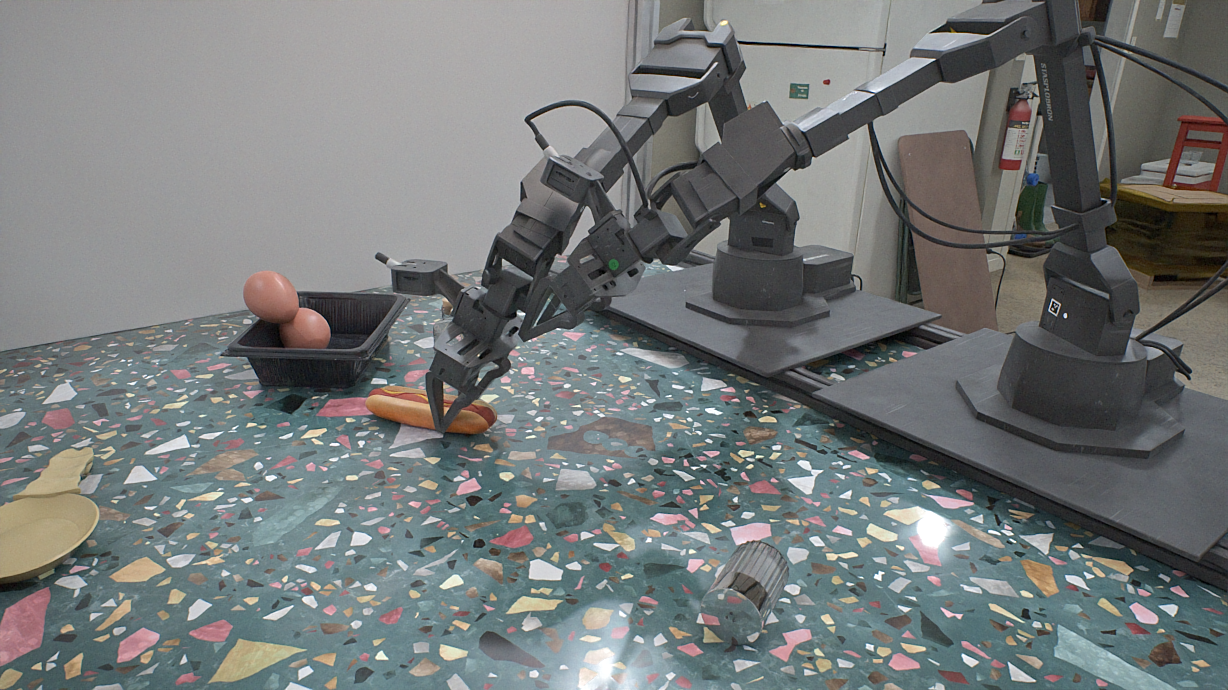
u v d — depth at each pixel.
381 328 1.021
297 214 1.237
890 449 0.887
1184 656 0.603
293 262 1.255
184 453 0.829
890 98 0.724
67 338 1.096
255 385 0.985
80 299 1.092
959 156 3.160
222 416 0.907
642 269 0.847
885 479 0.827
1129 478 0.772
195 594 0.630
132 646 0.577
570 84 1.472
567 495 0.779
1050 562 0.706
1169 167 5.667
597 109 0.706
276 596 0.631
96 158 1.057
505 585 0.652
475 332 0.838
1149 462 0.802
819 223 3.039
